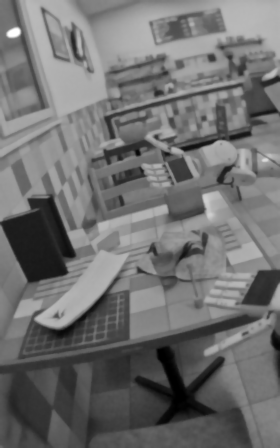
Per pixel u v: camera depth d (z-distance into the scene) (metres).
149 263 0.881
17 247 0.926
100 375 1.535
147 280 0.835
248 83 6.155
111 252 1.023
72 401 1.217
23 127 1.500
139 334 0.662
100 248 0.987
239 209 2.801
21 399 0.869
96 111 4.101
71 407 1.186
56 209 0.993
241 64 6.373
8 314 0.976
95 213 2.661
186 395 1.217
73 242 1.173
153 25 6.043
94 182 1.646
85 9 5.294
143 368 1.518
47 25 2.256
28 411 0.878
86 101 3.510
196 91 4.684
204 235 0.867
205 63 6.478
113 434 0.744
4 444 0.687
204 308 0.683
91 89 4.112
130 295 0.795
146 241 1.030
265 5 5.914
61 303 0.791
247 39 6.168
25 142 1.449
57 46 2.528
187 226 1.048
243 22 6.095
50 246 0.922
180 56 6.388
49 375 1.112
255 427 1.073
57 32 2.629
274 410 1.115
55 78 2.314
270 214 2.572
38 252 0.932
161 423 1.161
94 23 5.938
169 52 6.337
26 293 0.928
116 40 6.146
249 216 2.638
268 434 1.026
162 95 4.742
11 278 1.067
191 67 6.503
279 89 0.887
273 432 1.027
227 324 0.639
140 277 0.856
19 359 0.666
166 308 0.716
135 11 5.893
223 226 0.983
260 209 2.697
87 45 4.775
